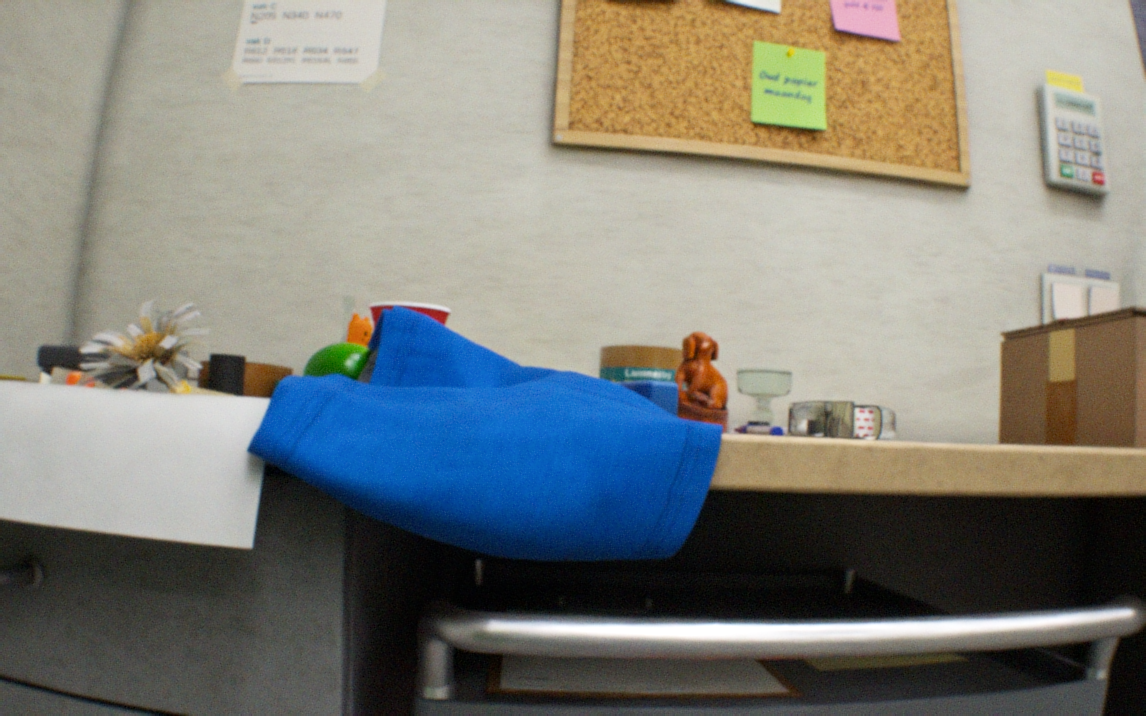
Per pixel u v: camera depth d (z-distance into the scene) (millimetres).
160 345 448
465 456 404
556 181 1083
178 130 1053
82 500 380
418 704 479
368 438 404
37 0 806
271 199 1056
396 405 435
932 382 1100
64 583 428
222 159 1055
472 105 1082
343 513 443
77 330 1027
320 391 412
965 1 1145
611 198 1086
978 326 1110
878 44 1119
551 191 1081
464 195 1073
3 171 812
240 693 432
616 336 1075
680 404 753
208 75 1061
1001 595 1070
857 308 1099
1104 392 674
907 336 1102
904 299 1105
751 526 1053
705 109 1093
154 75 1055
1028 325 1116
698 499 430
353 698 461
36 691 422
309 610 438
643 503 422
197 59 1061
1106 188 1117
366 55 1076
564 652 425
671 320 1081
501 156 1080
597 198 1085
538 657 655
